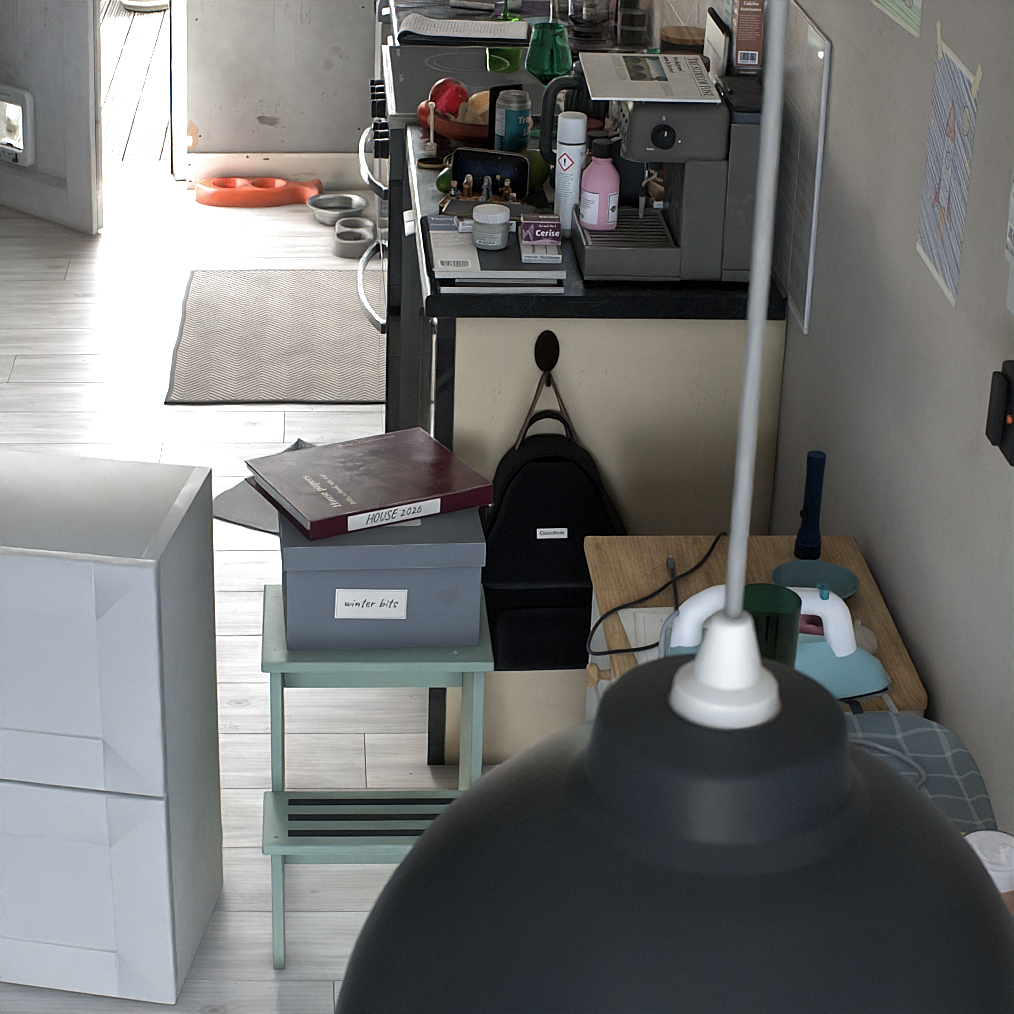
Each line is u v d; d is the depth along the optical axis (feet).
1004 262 8.692
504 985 2.670
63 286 21.257
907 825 2.814
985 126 8.905
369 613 11.819
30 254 22.055
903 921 2.688
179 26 23.611
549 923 2.677
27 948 11.619
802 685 2.845
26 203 23.039
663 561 10.691
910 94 10.061
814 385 12.157
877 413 10.768
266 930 12.300
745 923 2.630
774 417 13.073
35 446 17.951
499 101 14.294
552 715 13.793
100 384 19.129
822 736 2.739
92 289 21.198
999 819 8.746
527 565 12.801
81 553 10.702
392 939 2.851
